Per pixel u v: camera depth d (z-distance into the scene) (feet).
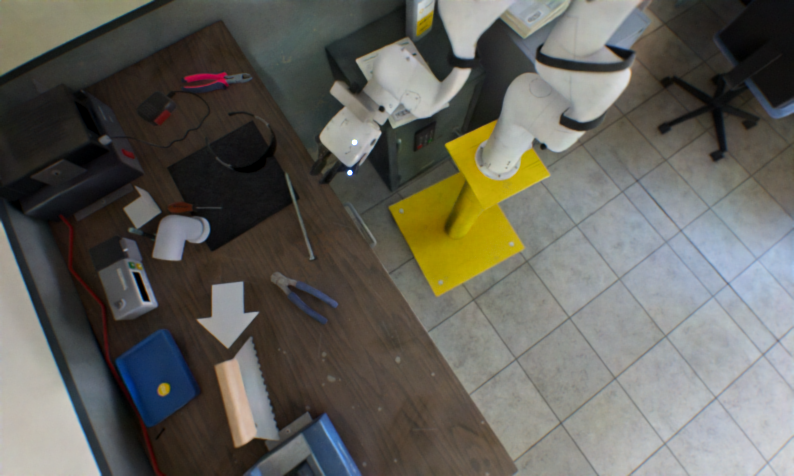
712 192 5.833
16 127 2.253
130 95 2.827
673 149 6.032
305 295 2.432
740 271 5.490
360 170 5.859
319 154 2.415
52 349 2.023
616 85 1.781
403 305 2.423
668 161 5.971
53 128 2.254
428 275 5.382
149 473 2.116
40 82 2.680
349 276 2.470
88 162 2.361
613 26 1.660
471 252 5.482
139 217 2.555
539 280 5.421
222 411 2.235
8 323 1.879
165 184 2.631
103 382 2.201
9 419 1.611
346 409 2.248
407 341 2.362
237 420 1.772
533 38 3.773
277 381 2.286
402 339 2.365
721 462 4.790
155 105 2.698
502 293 5.364
